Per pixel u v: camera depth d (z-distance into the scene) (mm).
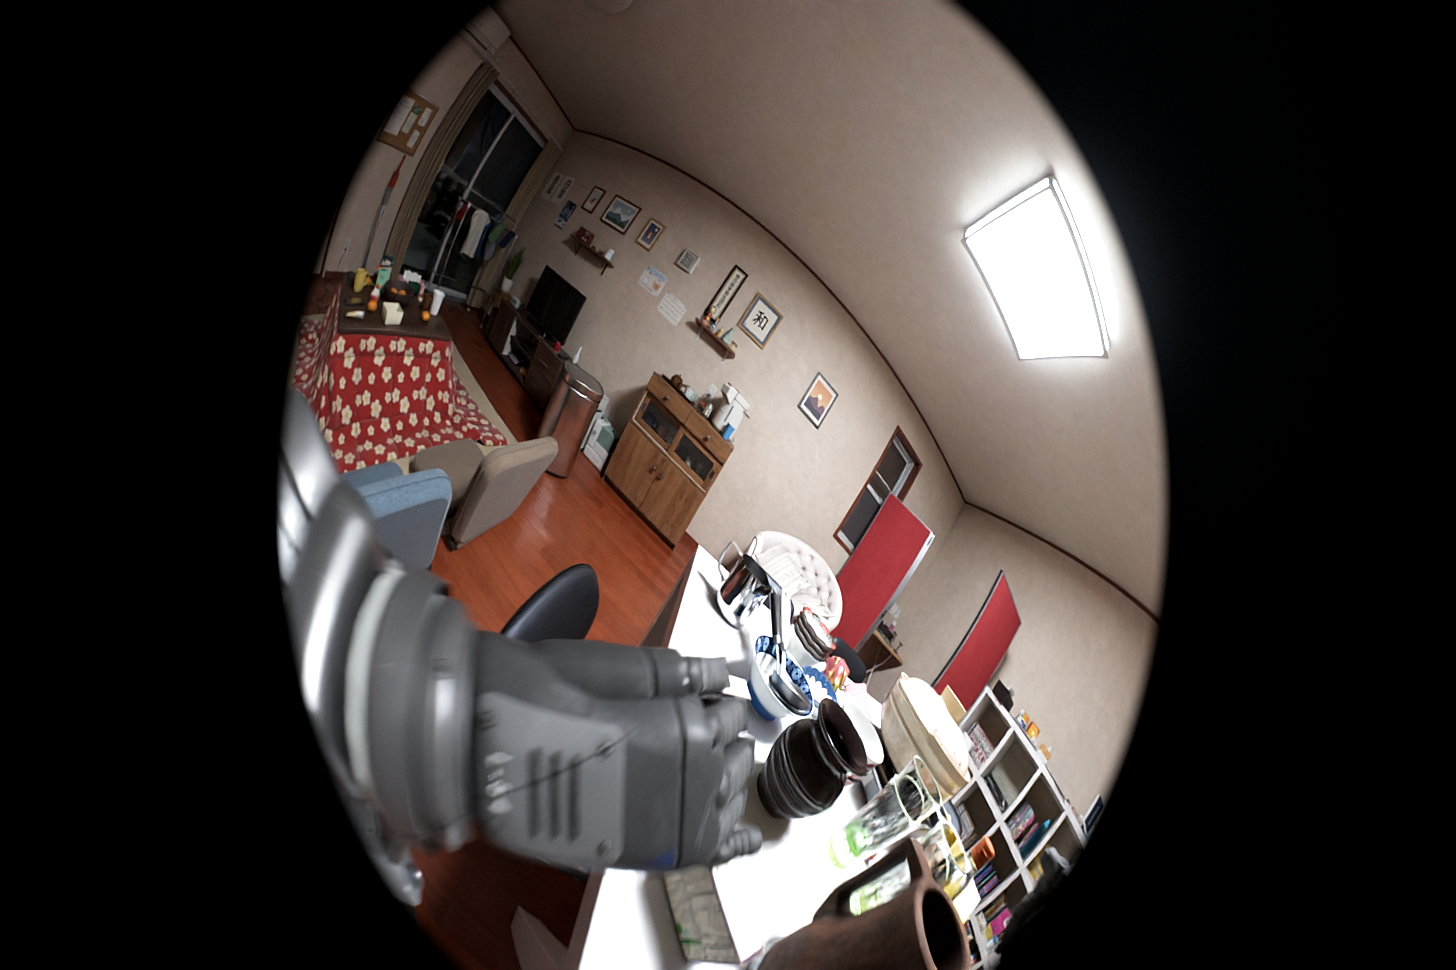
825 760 226
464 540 690
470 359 1436
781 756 253
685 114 1121
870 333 2025
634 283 2088
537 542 1114
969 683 1075
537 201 1837
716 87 808
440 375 780
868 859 222
